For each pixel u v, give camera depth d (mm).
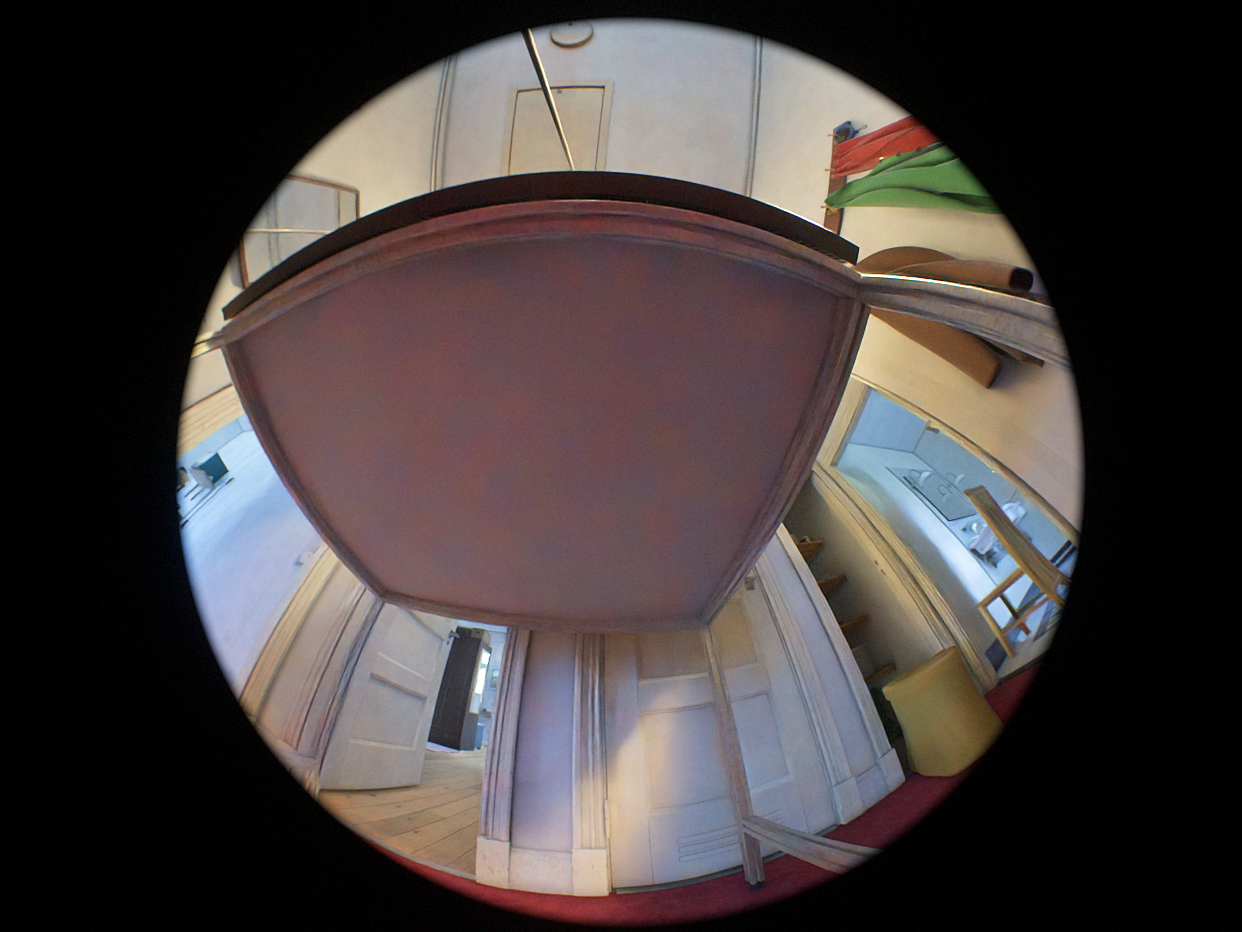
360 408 322
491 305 273
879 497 1807
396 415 342
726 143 1017
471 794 737
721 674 646
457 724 2321
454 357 305
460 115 682
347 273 174
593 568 605
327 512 462
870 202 407
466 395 341
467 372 321
